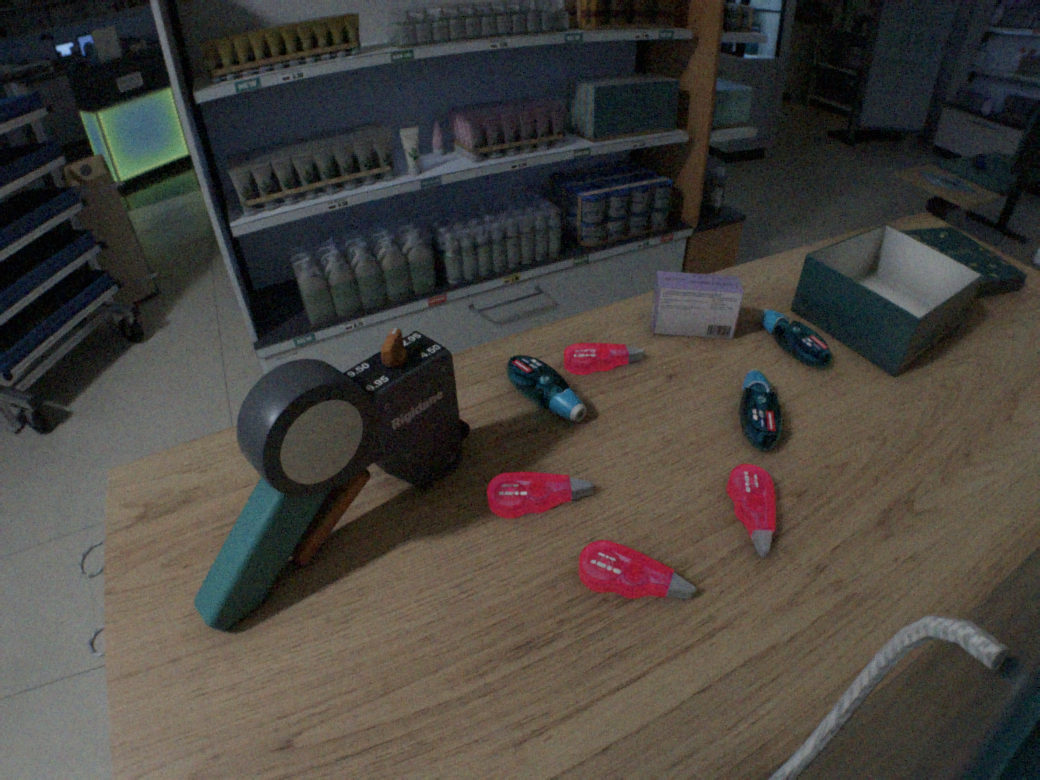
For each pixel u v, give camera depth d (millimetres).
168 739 297
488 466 468
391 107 1671
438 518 430
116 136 3731
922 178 2348
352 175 1468
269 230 1731
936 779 54
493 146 1596
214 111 1441
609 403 520
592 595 375
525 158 1627
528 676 334
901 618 336
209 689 326
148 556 405
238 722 310
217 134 1483
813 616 347
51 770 960
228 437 506
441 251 1753
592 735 303
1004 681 65
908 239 625
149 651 344
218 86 1173
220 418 1842
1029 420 468
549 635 354
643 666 334
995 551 363
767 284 674
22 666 1139
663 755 290
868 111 3862
